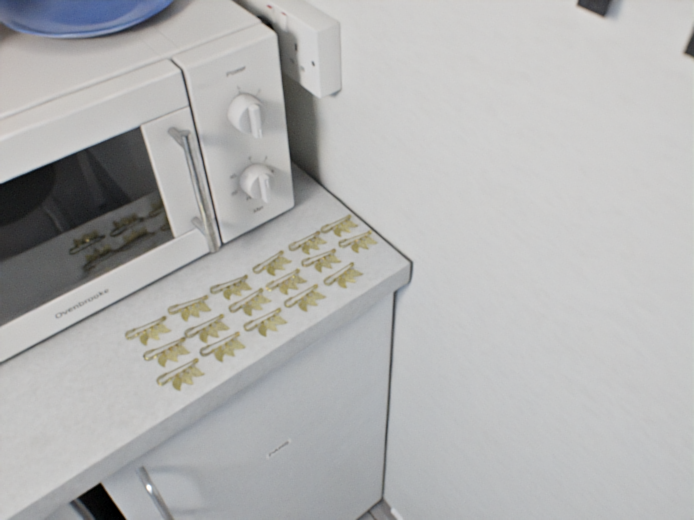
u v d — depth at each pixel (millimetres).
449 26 575
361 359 944
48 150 593
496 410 837
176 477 802
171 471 786
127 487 744
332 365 896
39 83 613
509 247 656
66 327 749
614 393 632
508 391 791
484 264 705
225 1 726
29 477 626
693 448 581
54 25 675
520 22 510
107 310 766
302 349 767
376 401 1073
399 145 727
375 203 834
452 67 597
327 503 1207
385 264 813
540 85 524
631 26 437
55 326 719
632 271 539
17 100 594
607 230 540
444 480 1097
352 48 711
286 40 752
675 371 554
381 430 1166
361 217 884
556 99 518
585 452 720
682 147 449
